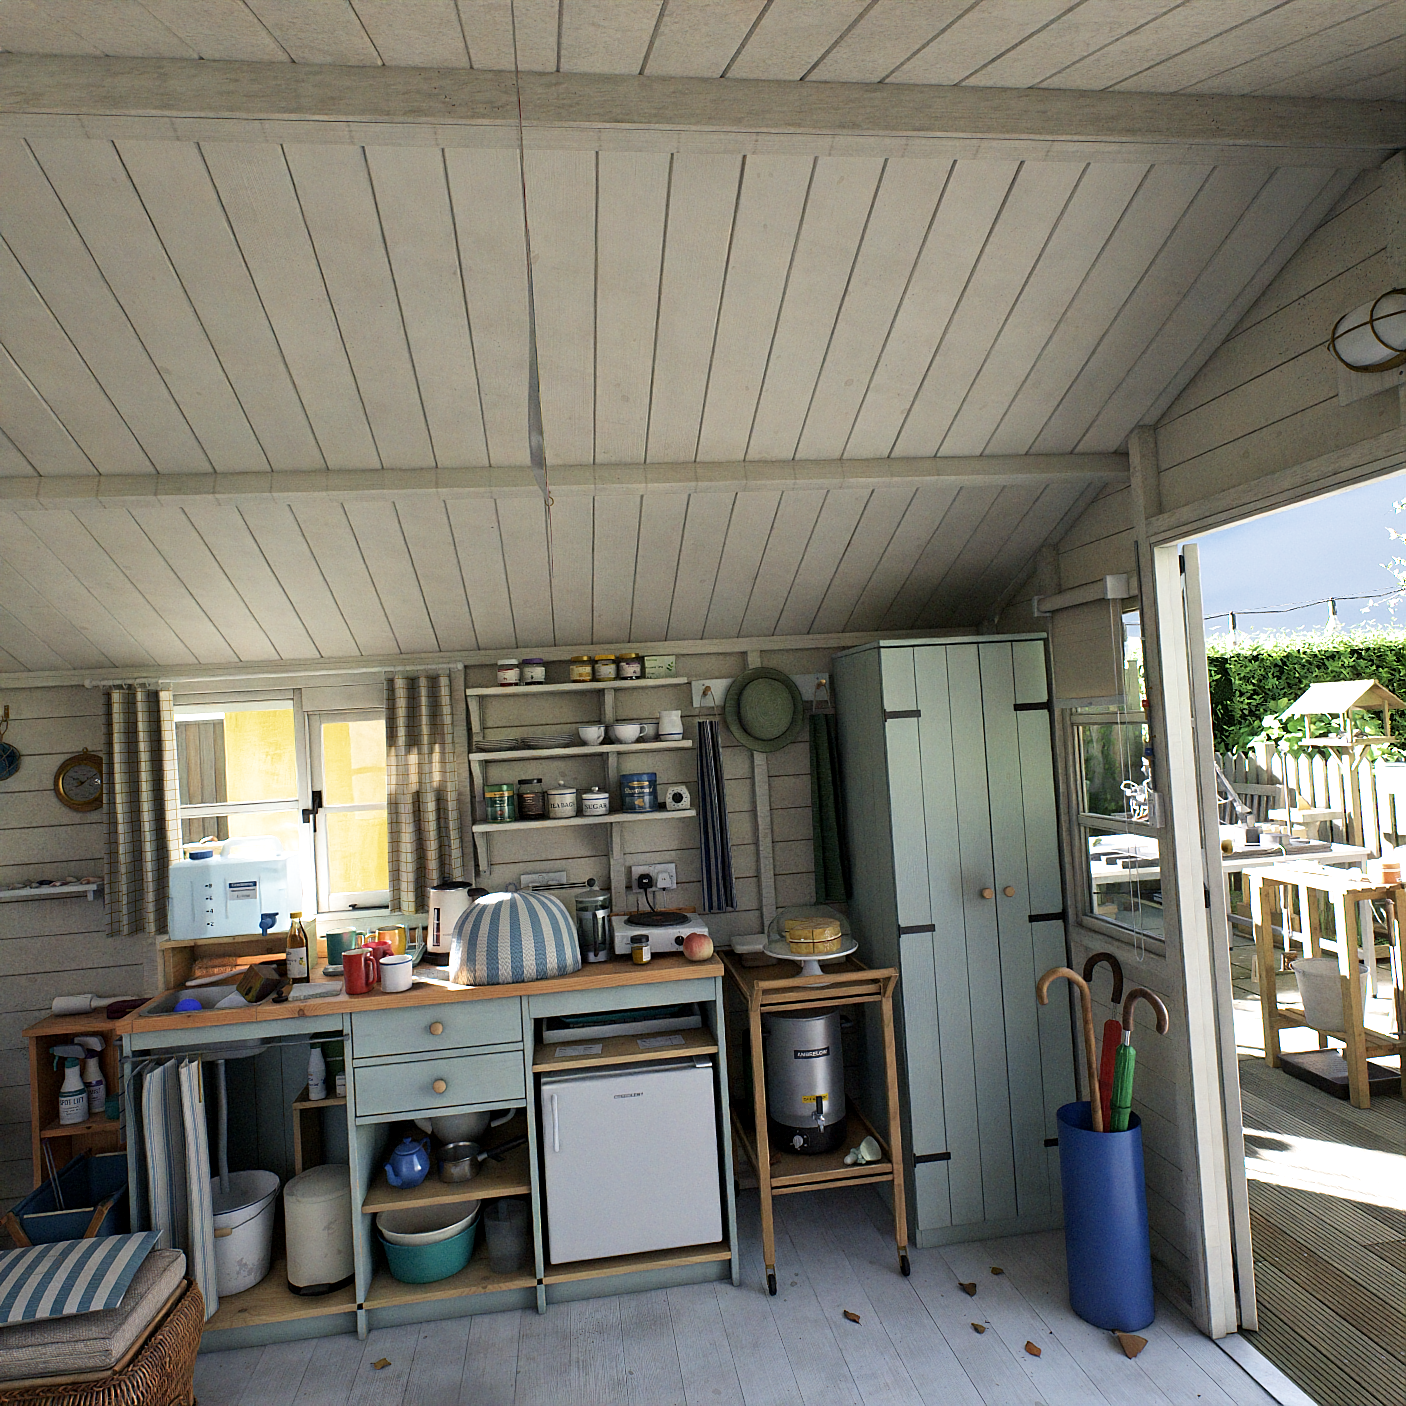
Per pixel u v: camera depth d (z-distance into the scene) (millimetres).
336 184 1558
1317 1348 2245
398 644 3035
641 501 2464
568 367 1993
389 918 3053
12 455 2057
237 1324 2451
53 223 1568
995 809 2820
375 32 1213
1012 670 2843
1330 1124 3388
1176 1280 2479
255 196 1562
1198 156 1611
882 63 1355
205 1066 2915
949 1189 2758
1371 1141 3248
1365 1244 2649
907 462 2402
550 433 2178
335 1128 2999
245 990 2606
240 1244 2567
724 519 2575
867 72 1397
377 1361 2402
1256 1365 2192
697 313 1895
